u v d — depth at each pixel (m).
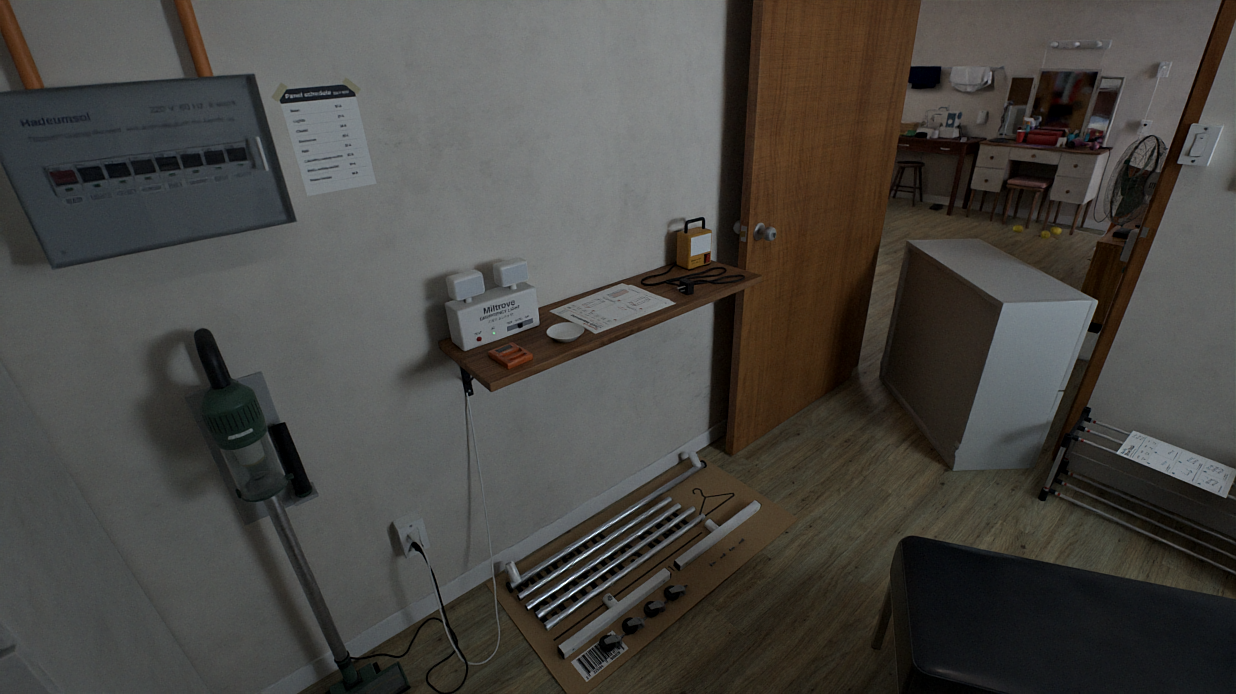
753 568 1.872
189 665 1.288
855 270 2.560
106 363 1.028
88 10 0.859
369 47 1.138
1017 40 5.172
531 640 1.659
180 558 1.228
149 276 1.029
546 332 1.485
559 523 2.014
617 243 1.757
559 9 1.374
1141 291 1.881
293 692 1.525
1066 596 1.213
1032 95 5.222
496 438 1.706
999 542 1.916
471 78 1.294
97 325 1.001
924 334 2.490
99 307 0.995
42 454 0.946
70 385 1.003
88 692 0.771
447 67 1.251
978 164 5.395
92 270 0.971
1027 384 2.064
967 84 5.530
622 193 1.702
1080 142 4.858
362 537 1.517
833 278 2.449
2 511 0.739
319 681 1.566
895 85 2.253
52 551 0.840
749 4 1.776
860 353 3.177
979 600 1.219
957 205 6.061
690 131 1.797
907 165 6.003
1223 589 1.687
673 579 1.839
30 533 0.793
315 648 1.536
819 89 1.934
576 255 1.669
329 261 1.229
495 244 1.482
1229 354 1.746
